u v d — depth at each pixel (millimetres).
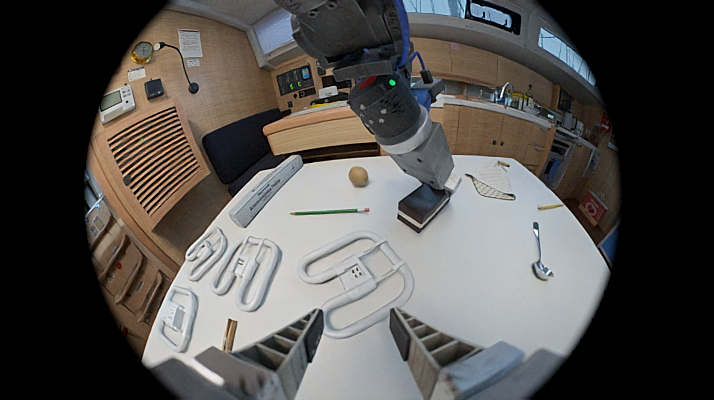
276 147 598
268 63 886
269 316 145
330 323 141
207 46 334
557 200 175
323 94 1118
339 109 479
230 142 699
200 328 102
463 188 300
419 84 146
